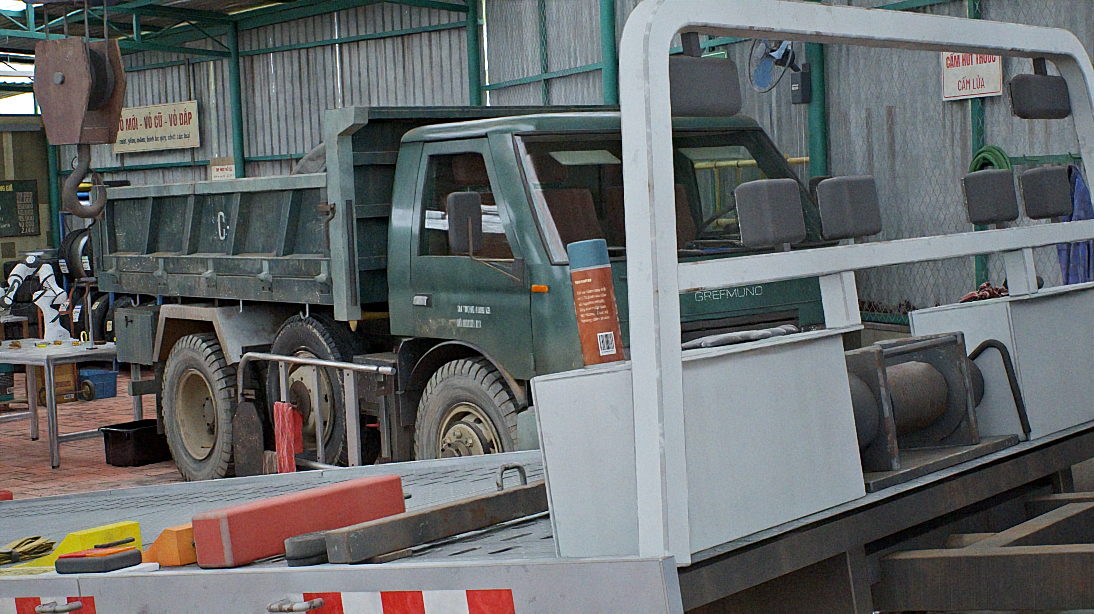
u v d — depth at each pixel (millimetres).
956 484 3071
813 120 9962
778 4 2814
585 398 2583
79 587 3373
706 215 11484
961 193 8885
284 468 9408
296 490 5323
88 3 4132
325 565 3116
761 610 2935
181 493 6095
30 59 19461
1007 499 3330
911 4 9157
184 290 10396
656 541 2416
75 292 18493
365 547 3005
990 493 3166
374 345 9793
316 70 16779
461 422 8198
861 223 2962
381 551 3032
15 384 17504
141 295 17991
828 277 2880
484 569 2617
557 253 8742
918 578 2872
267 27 17230
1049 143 8351
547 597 2534
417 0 14621
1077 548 2707
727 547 2550
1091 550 2669
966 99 8789
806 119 10214
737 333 2839
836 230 2958
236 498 5377
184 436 10672
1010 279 3429
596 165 9921
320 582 2877
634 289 2487
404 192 8548
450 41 15552
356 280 8847
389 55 16072
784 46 9723
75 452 12445
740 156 8732
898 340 3401
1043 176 3579
